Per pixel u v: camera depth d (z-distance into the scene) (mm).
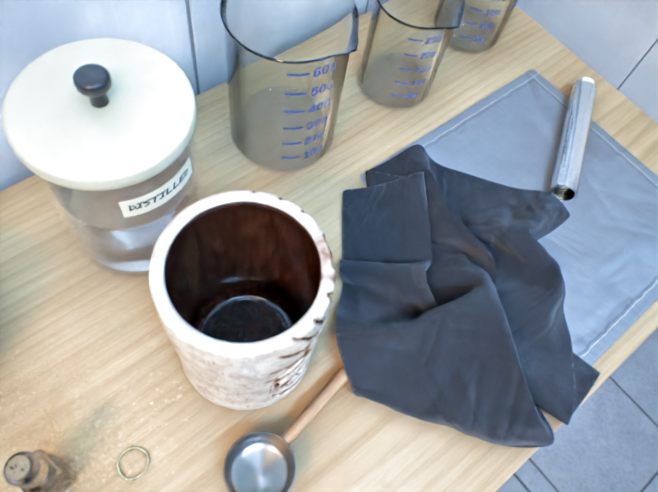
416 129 505
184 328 265
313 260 317
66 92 314
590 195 493
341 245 443
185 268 329
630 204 493
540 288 426
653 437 1270
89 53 330
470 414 369
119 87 320
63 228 422
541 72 557
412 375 379
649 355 1361
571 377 404
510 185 487
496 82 543
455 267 427
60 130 303
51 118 306
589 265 460
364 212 452
